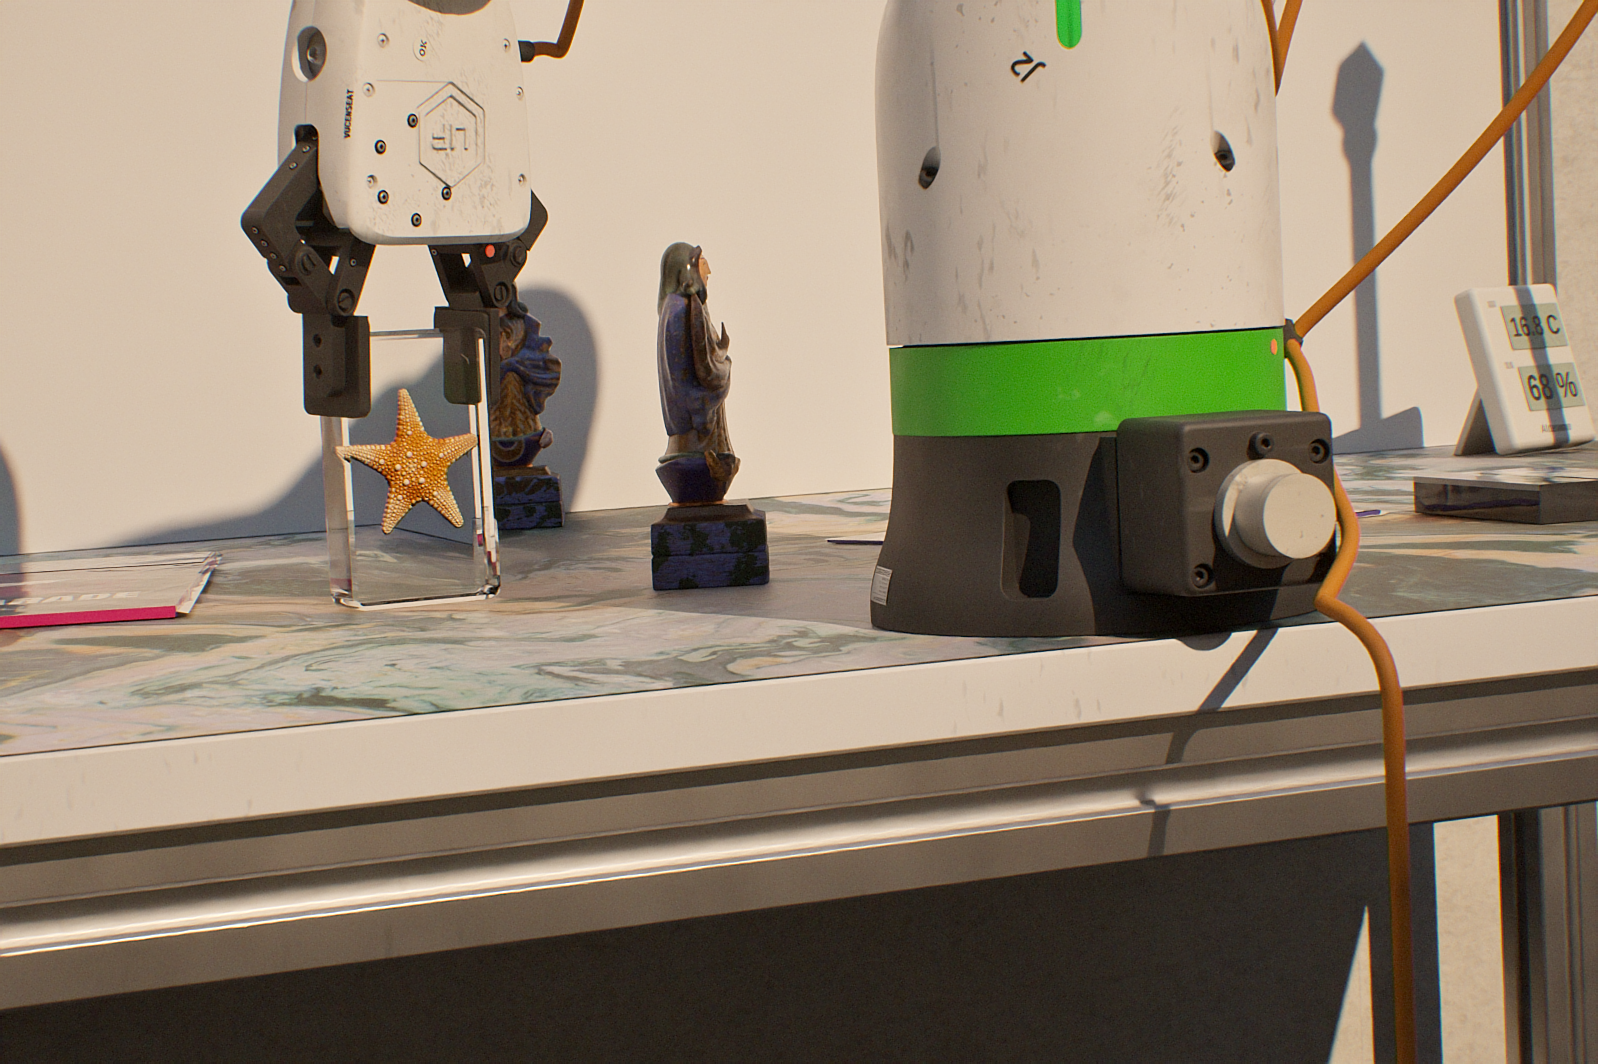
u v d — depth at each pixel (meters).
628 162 1.802
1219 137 1.002
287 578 1.410
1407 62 2.009
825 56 1.848
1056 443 0.997
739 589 1.229
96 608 1.231
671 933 1.918
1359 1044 2.136
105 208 1.685
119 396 1.692
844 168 1.856
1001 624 0.998
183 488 1.708
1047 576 1.009
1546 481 1.358
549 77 1.781
